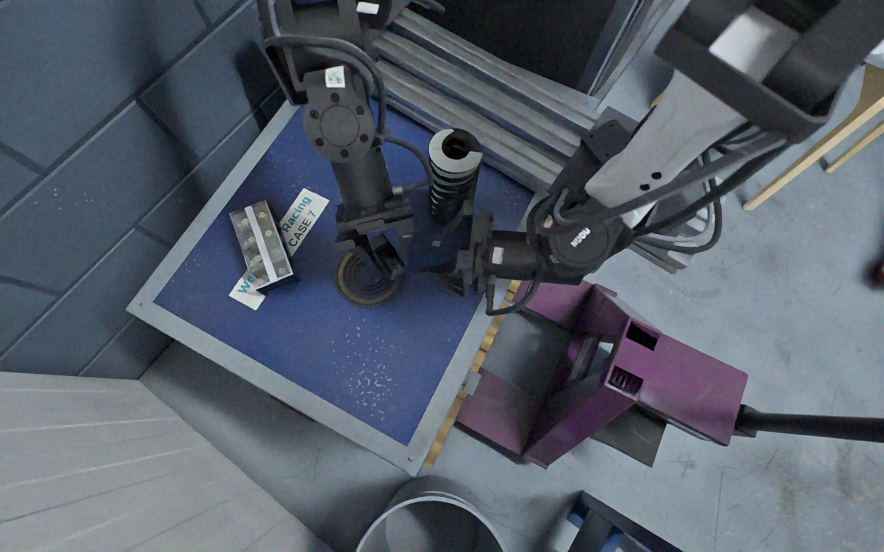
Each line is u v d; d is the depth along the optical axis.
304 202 0.624
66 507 0.600
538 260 0.396
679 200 0.564
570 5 0.803
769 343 1.172
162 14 0.656
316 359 0.553
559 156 0.617
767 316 1.196
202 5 0.702
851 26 0.193
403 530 1.024
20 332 0.766
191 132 0.826
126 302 0.943
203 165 0.901
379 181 0.395
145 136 0.750
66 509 0.596
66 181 0.680
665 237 0.395
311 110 0.299
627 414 0.908
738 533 1.027
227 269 0.592
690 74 0.235
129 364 1.074
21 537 0.514
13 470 0.596
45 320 0.796
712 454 1.083
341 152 0.314
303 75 0.356
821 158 1.358
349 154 0.316
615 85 1.446
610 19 0.675
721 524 1.033
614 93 1.436
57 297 0.792
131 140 0.732
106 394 0.960
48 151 0.633
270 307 0.575
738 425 0.731
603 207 0.348
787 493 1.055
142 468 0.802
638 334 0.746
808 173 1.340
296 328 0.566
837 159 1.300
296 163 0.645
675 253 0.557
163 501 0.756
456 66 0.683
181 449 0.962
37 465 0.633
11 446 0.634
